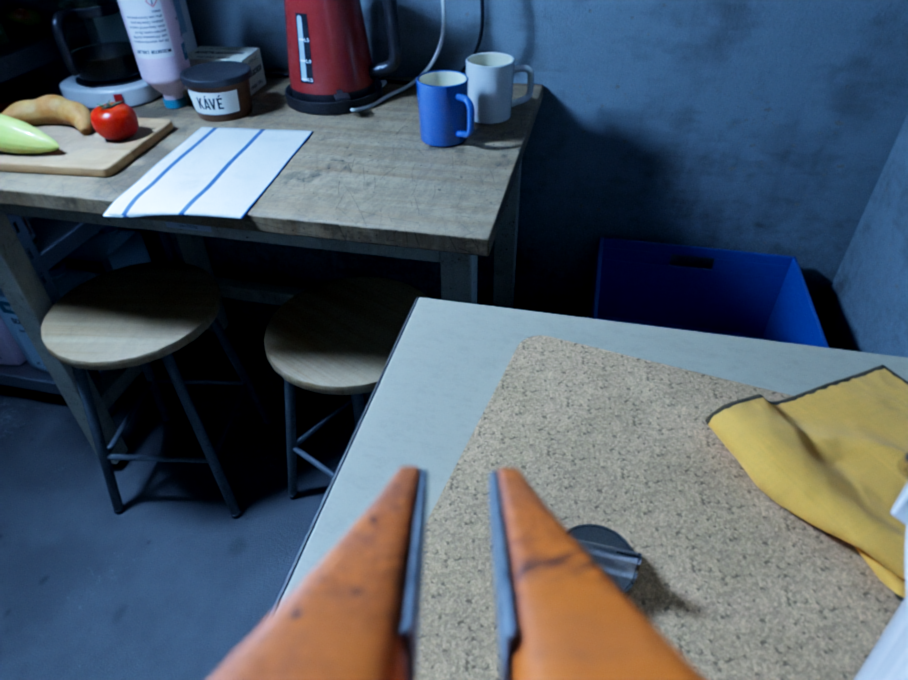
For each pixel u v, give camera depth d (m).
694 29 1.112
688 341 0.602
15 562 1.261
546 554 0.081
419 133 1.044
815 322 1.129
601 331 0.616
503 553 0.082
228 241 1.666
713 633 0.383
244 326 1.844
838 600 0.398
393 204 0.851
